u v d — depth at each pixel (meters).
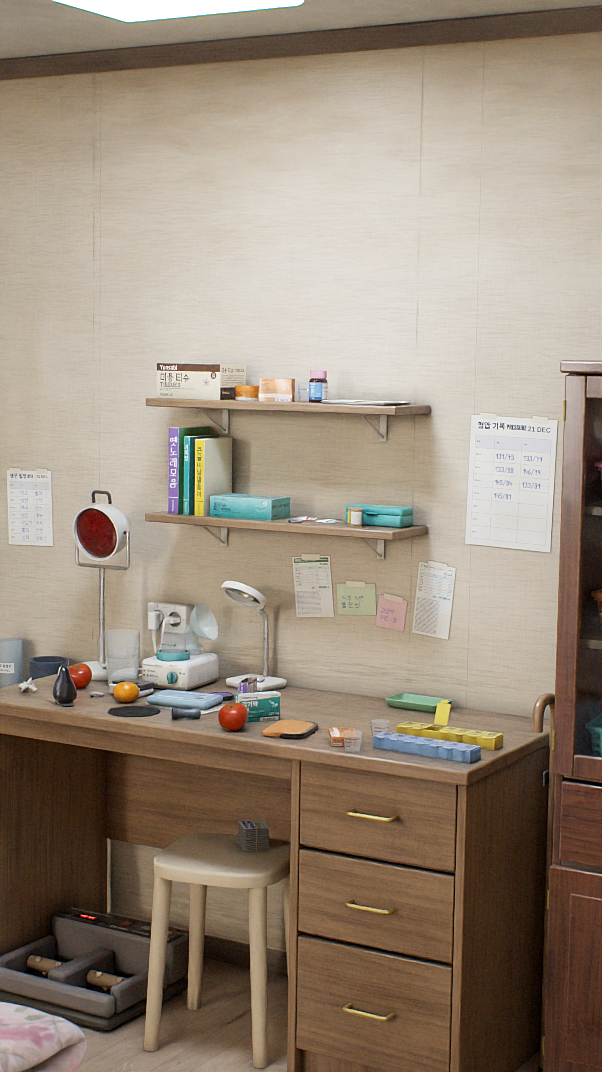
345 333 4.080
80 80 4.399
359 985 3.597
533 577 3.893
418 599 4.042
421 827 3.491
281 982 4.275
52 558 4.580
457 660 4.007
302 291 4.128
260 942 3.745
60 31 4.068
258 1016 3.755
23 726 4.008
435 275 3.950
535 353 3.844
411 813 3.500
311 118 4.075
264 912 3.748
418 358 3.989
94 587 4.518
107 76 4.356
